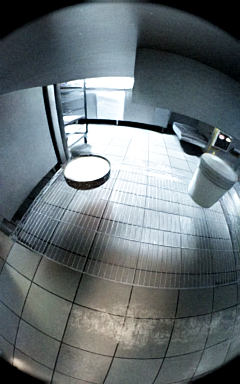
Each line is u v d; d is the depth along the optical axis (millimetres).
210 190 515
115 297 502
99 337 326
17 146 537
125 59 168
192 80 124
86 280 555
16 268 512
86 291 512
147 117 2058
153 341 304
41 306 397
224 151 1376
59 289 495
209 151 1490
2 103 295
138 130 2243
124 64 212
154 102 185
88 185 617
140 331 359
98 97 1893
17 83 181
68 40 57
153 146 1717
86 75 364
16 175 596
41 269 554
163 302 475
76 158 758
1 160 448
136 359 217
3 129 387
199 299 453
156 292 520
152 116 2047
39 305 397
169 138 2103
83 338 309
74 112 2213
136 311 447
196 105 161
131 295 512
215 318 324
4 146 439
